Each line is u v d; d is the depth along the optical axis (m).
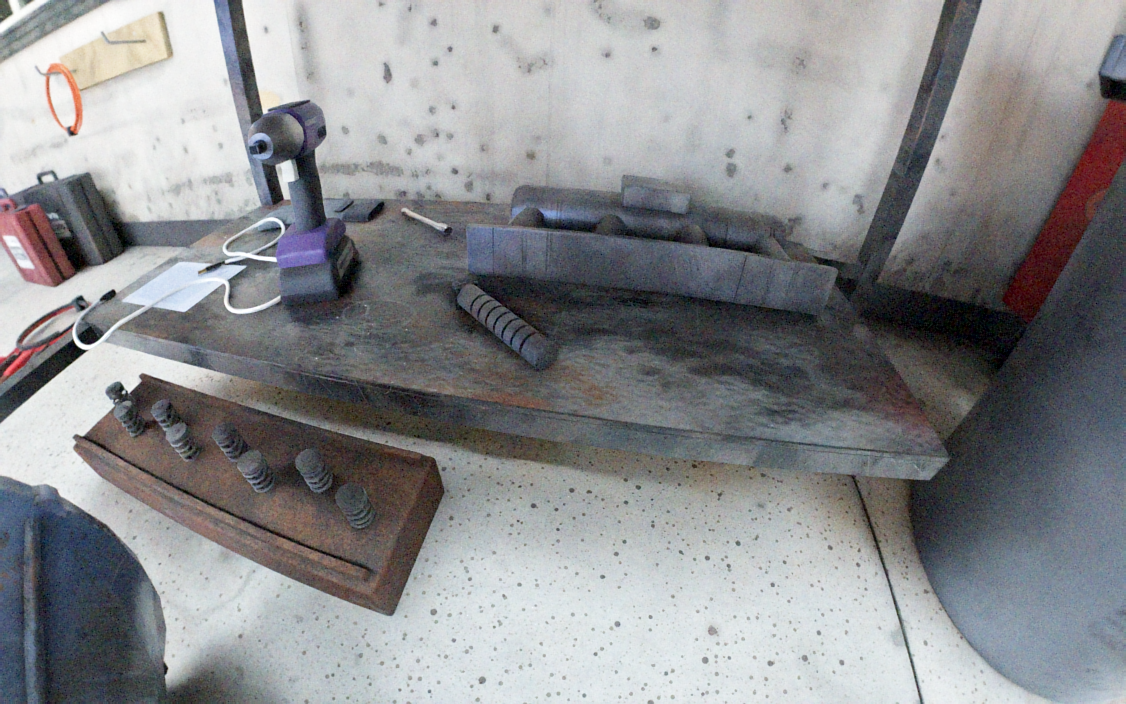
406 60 0.702
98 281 0.936
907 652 0.313
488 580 0.407
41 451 0.451
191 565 0.372
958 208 0.649
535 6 0.612
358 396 0.368
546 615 0.379
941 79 0.410
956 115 0.546
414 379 0.356
